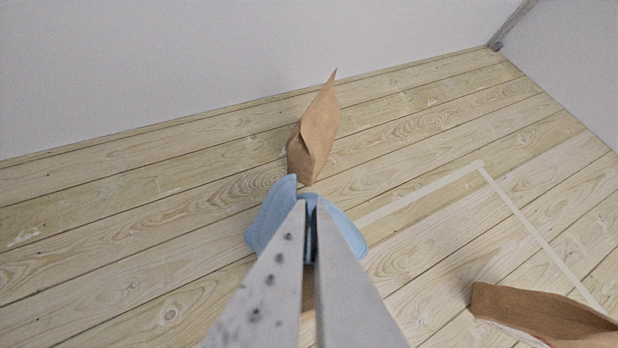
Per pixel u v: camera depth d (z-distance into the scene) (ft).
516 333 0.764
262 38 0.956
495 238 1.069
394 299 0.884
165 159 1.027
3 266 0.766
